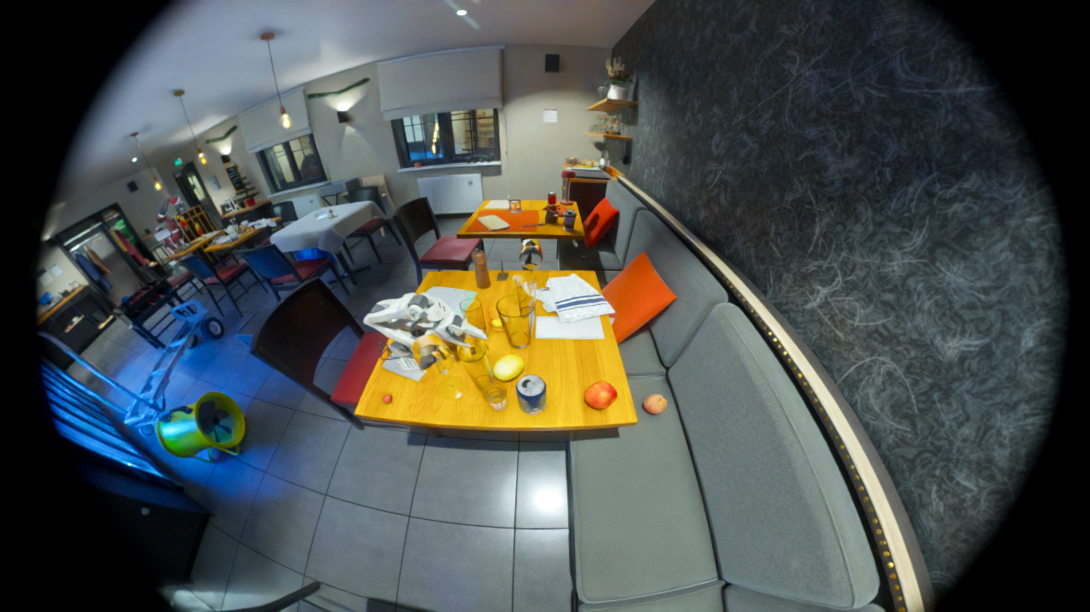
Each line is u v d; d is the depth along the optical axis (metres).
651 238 1.117
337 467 0.892
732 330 0.588
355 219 1.794
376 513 0.760
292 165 2.527
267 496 0.656
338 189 2.631
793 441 0.342
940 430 0.143
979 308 0.115
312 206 2.973
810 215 0.456
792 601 0.168
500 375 0.595
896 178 0.227
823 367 0.417
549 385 0.624
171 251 1.384
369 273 2.281
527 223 1.459
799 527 0.246
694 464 0.664
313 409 1.118
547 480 0.984
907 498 0.147
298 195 2.878
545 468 1.031
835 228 0.392
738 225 0.743
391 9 0.811
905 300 0.246
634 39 1.285
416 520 0.772
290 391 1.177
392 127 2.432
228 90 0.966
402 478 0.920
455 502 0.867
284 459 0.841
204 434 0.577
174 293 1.203
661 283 0.953
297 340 0.742
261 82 1.169
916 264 0.221
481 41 1.685
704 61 0.682
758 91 0.498
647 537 0.499
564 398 0.596
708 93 0.735
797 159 0.454
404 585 0.526
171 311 1.061
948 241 0.159
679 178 1.110
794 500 0.285
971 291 0.128
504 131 2.610
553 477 0.996
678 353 0.898
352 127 2.320
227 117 1.589
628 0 0.874
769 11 0.300
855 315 0.355
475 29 1.380
